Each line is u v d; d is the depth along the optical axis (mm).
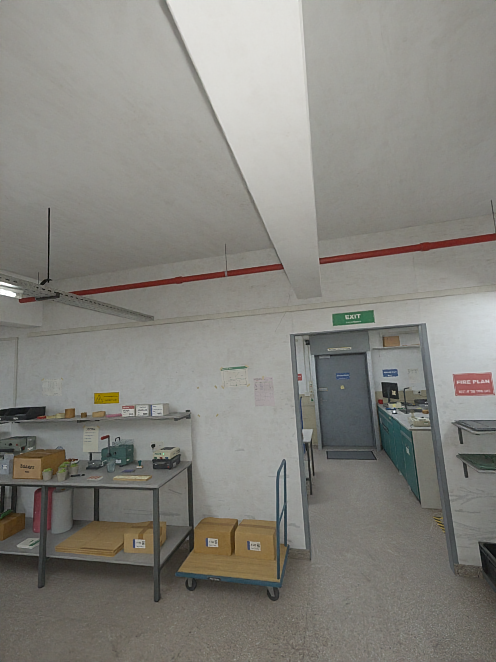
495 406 2778
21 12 1150
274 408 3245
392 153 2003
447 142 1938
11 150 1803
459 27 1284
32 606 2650
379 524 3605
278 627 2272
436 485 3947
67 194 2245
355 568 2864
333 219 2847
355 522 3674
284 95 826
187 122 1661
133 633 2301
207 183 2197
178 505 3392
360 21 1234
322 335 7053
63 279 4079
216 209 2553
